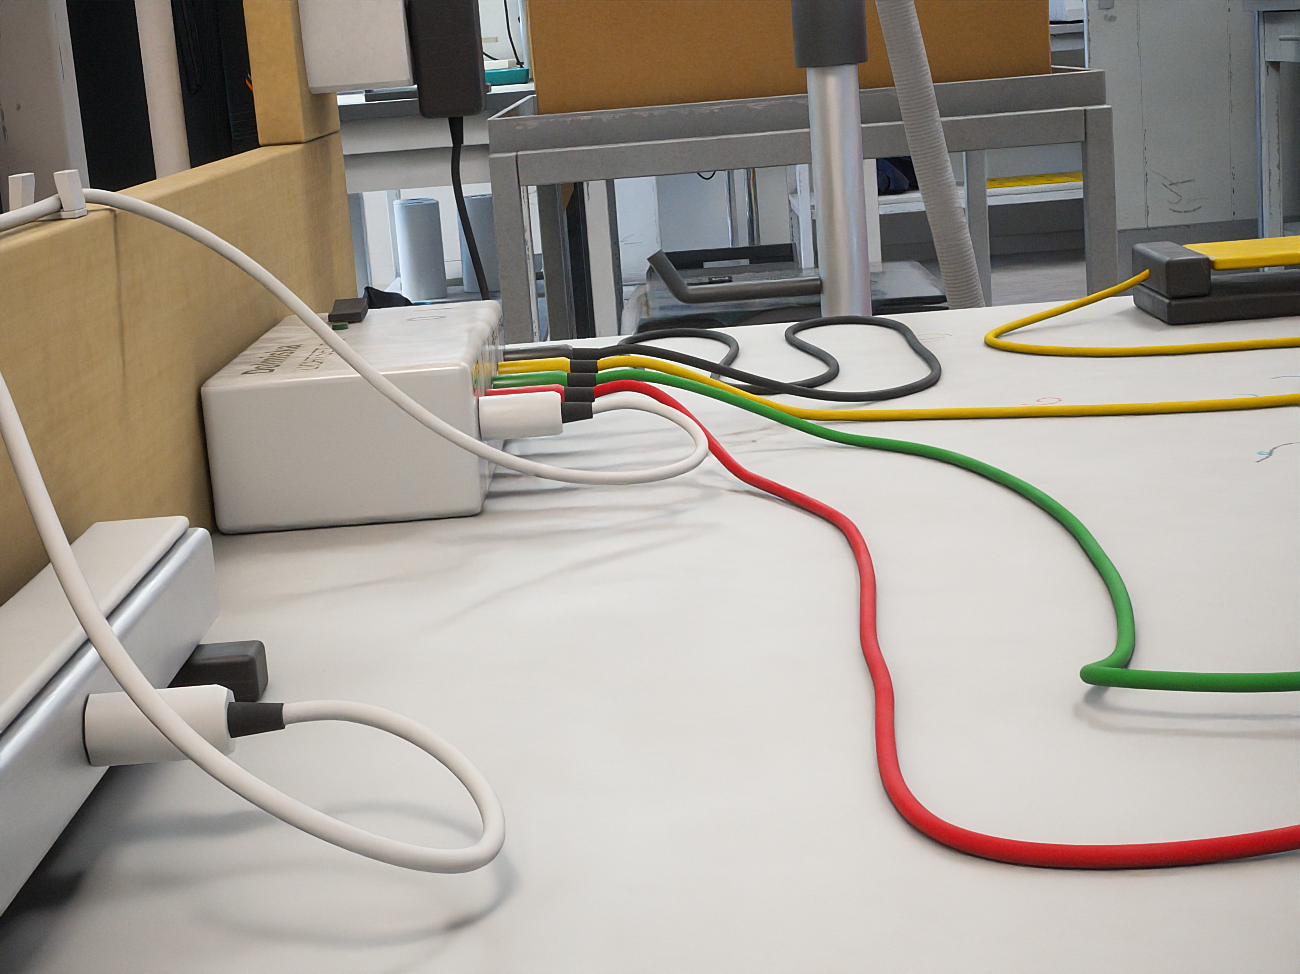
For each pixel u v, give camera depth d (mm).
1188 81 6832
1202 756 442
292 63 969
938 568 606
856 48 1225
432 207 5929
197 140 2335
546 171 2001
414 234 5921
